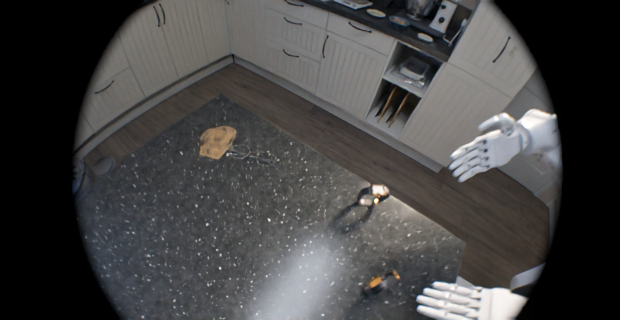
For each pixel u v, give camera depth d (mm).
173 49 1630
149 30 1364
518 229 1633
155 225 425
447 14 1188
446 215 1614
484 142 426
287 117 1964
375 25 1260
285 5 1499
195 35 1726
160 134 558
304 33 1585
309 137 1864
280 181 530
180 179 493
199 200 472
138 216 428
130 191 456
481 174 1926
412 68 1577
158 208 446
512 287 534
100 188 445
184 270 388
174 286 369
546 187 1752
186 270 389
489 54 1027
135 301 339
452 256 481
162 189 472
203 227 441
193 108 1869
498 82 1089
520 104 1526
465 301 316
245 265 413
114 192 447
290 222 475
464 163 443
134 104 1591
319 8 1388
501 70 1040
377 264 450
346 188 546
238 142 579
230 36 2021
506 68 1016
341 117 2049
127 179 470
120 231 403
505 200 1792
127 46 1286
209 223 447
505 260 1457
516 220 1684
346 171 576
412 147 1743
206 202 472
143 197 454
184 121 595
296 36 1641
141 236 407
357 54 1478
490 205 1733
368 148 1890
